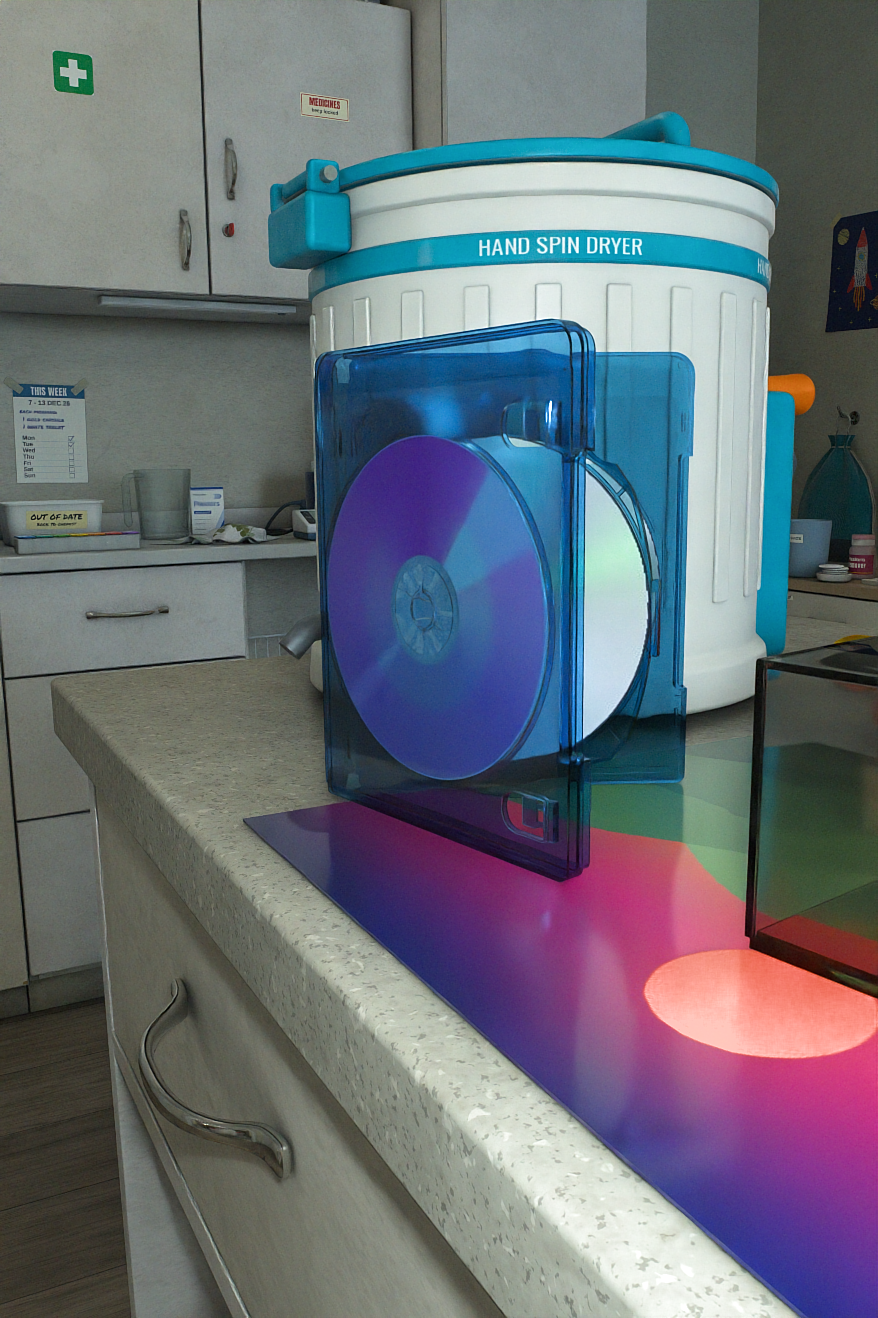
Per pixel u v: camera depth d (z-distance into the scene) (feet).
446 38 7.153
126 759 1.682
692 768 1.558
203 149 7.062
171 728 1.859
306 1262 1.287
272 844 1.266
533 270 1.652
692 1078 0.774
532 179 1.619
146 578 6.785
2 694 6.491
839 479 9.741
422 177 1.666
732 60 10.316
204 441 8.525
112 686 2.221
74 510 7.307
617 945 0.991
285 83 7.174
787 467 2.260
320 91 7.289
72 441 8.067
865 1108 0.733
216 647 7.060
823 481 9.869
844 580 8.419
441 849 1.244
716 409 1.779
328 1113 1.164
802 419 10.416
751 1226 0.621
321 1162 1.201
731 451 1.810
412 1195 0.836
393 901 1.097
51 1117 5.882
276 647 9.056
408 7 7.544
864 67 9.383
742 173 1.725
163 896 1.788
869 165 9.447
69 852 6.816
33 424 7.923
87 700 2.090
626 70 7.819
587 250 1.641
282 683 2.231
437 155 1.644
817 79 9.845
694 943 0.992
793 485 10.598
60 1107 5.976
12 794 6.671
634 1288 0.588
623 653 1.256
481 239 1.652
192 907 1.376
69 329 7.943
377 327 1.769
